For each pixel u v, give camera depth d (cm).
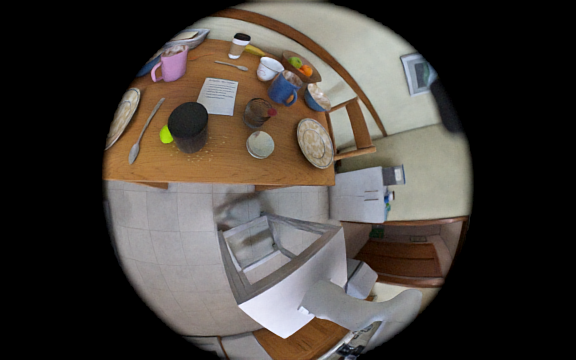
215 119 22.5
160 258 43.8
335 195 149.7
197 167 20.0
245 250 90.5
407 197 94.2
